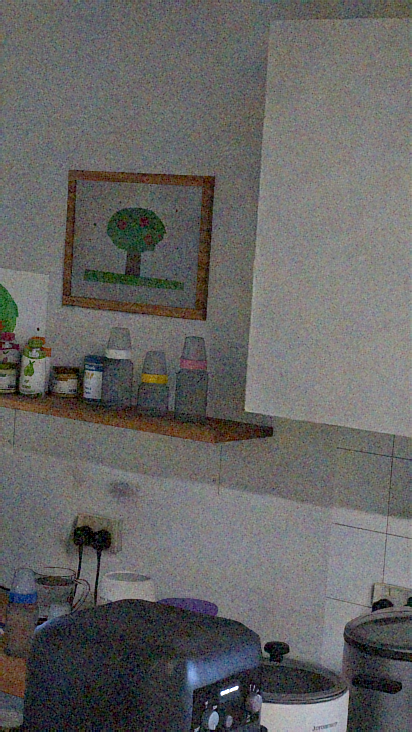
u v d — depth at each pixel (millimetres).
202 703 2163
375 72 2734
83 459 3618
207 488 3405
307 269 2832
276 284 2873
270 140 2871
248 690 2259
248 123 3310
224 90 3344
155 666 2134
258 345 2902
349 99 2768
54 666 2214
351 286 2777
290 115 2843
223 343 3367
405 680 2653
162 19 3439
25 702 2258
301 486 3258
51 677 2215
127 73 3503
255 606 3338
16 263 3725
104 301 3543
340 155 2782
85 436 3612
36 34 3665
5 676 3089
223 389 3371
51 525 3684
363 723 2689
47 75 3648
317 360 2825
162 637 2199
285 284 2862
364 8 3131
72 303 3601
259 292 2897
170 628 2250
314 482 3238
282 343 2870
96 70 3557
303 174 2831
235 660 2236
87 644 2196
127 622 2267
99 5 3546
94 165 3570
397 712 2659
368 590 3159
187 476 3437
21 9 3691
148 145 3474
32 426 3711
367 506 3154
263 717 2434
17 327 3729
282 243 2863
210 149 3372
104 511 3584
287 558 3285
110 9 3527
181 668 2139
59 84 3626
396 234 2719
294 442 3265
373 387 2757
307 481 3249
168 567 3477
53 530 3681
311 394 2835
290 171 2847
